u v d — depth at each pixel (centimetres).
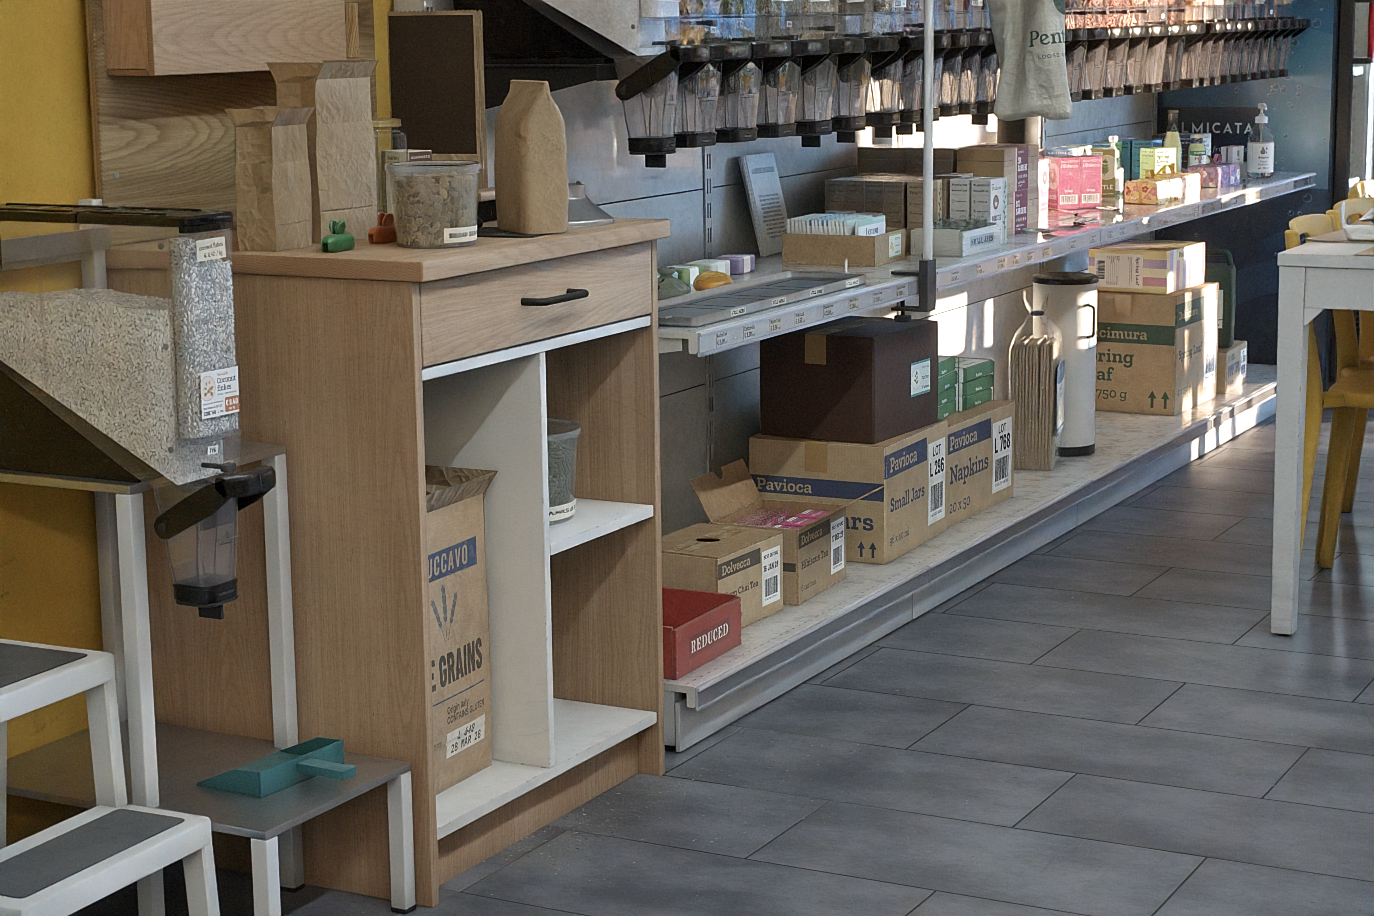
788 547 461.9
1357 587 522.8
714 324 406.7
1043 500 557.9
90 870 294.8
